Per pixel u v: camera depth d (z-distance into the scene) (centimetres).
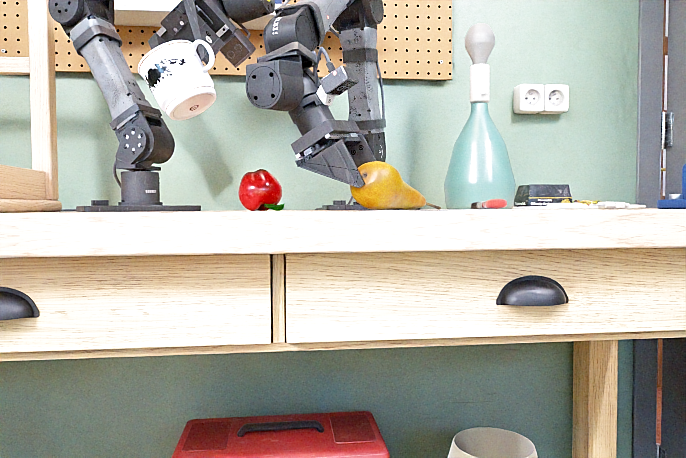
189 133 121.4
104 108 119.2
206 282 69.7
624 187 133.6
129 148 87.0
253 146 123.1
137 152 86.6
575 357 128.6
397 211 66.7
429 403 130.1
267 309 70.7
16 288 67.1
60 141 118.4
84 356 69.7
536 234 68.5
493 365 131.6
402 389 129.2
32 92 101.5
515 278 74.3
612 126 132.6
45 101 101.8
